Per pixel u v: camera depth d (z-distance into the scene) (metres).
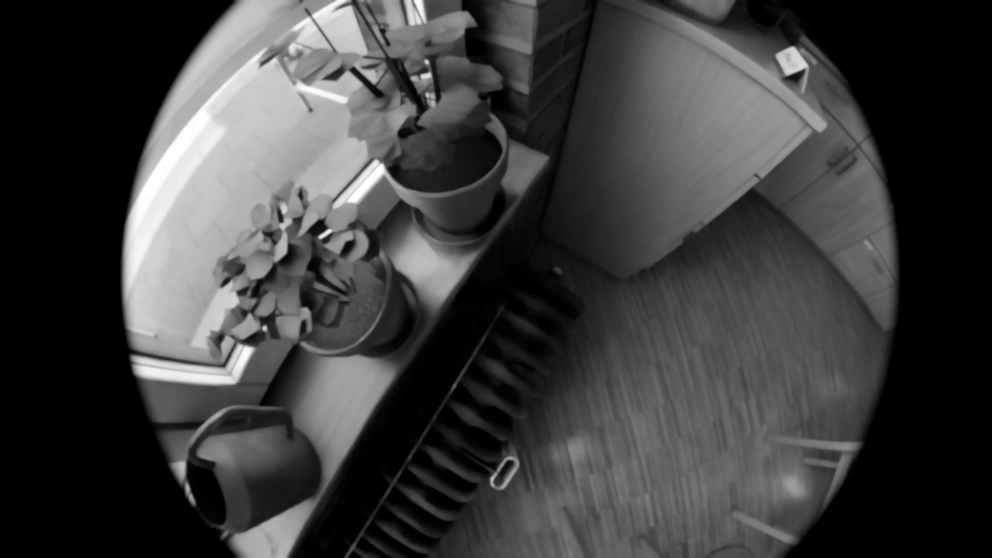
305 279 0.166
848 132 0.546
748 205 1.202
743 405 0.880
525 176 0.402
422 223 0.358
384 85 0.190
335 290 0.217
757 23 0.351
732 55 0.254
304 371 0.302
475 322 0.533
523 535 0.739
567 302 0.548
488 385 0.489
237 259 0.151
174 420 0.134
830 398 0.858
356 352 0.216
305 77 0.102
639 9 0.279
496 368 0.489
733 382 0.913
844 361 0.919
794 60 0.217
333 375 0.303
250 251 0.149
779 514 0.686
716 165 0.432
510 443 0.572
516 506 0.776
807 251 1.134
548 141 0.543
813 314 1.010
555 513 0.768
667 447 0.840
